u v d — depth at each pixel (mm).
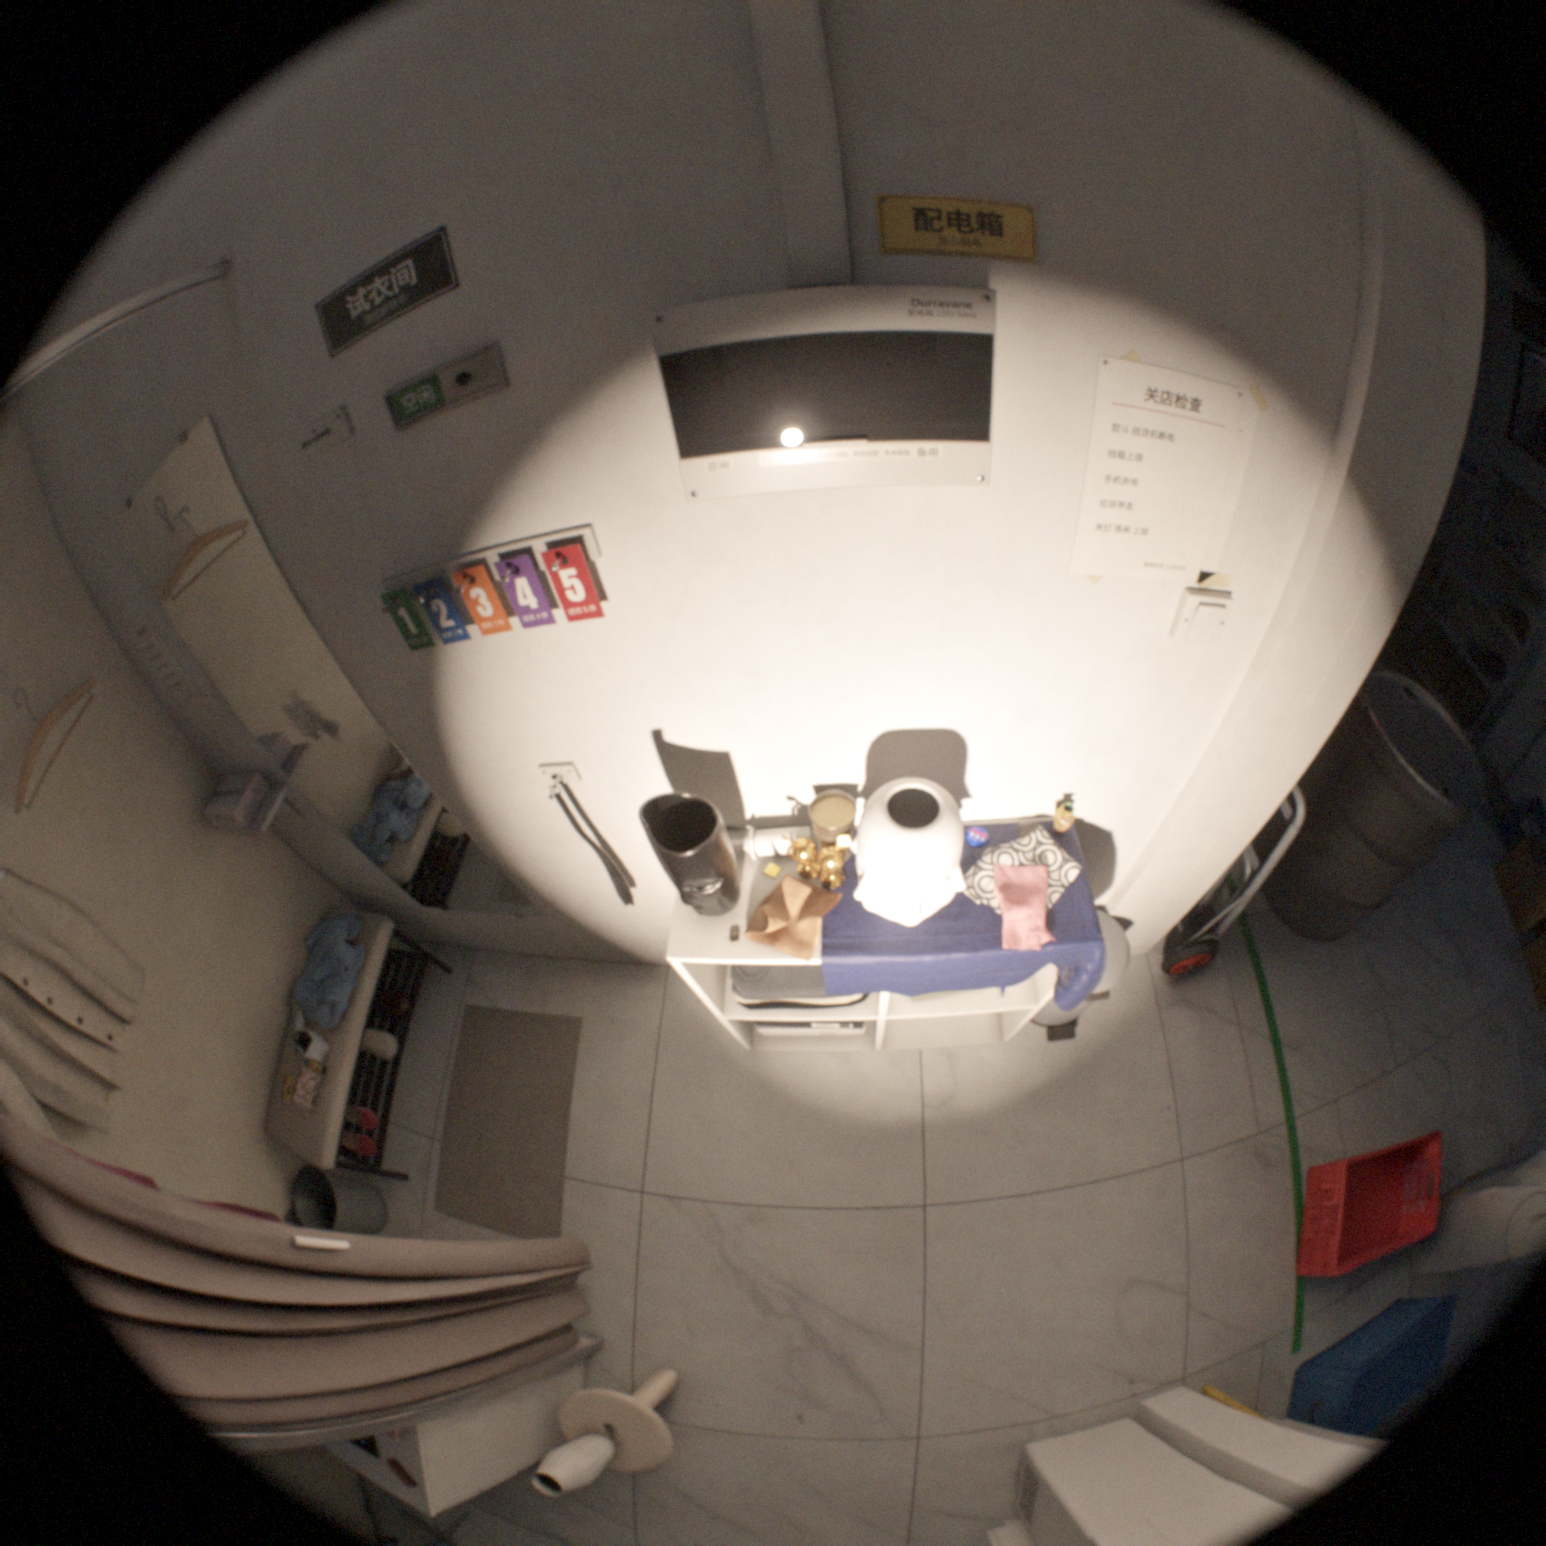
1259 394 402
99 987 443
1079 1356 800
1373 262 170
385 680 813
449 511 585
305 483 505
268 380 363
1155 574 632
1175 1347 721
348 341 366
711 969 1182
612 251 360
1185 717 835
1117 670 771
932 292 350
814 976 1187
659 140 261
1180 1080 1303
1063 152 243
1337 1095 1083
